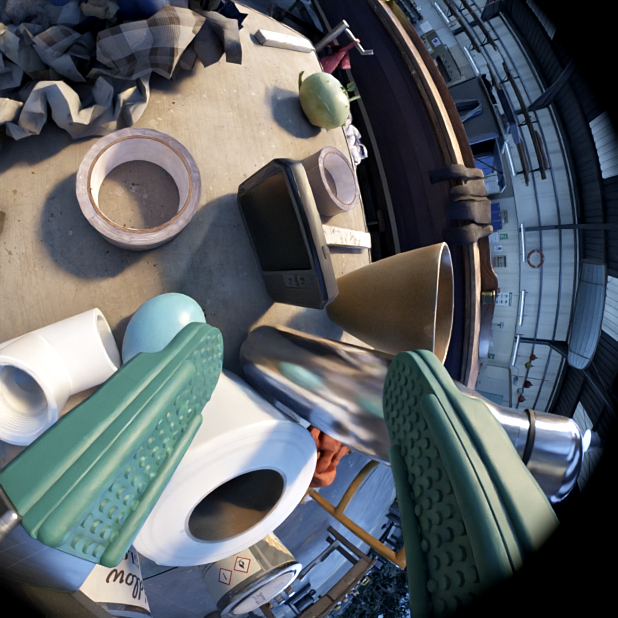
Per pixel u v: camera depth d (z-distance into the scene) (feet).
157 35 0.312
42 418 0.247
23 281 0.386
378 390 0.303
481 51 8.457
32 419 0.240
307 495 4.531
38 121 0.317
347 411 0.323
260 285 0.772
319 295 0.555
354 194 0.933
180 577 2.447
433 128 1.769
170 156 0.517
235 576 0.318
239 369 0.724
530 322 12.254
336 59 1.117
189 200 0.517
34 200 0.395
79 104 0.363
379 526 12.192
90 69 0.354
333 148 0.855
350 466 5.952
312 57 1.032
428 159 1.987
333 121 0.836
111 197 0.511
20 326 0.377
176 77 0.548
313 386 0.406
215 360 0.236
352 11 1.868
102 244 0.504
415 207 2.445
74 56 0.298
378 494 8.896
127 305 0.540
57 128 0.405
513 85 7.545
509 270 13.979
